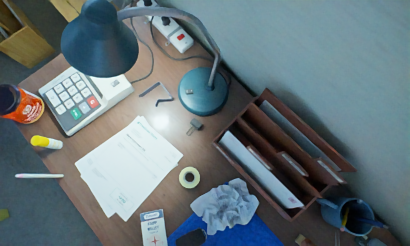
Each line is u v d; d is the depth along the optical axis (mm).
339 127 520
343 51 373
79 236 1309
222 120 706
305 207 566
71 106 677
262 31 500
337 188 660
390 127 404
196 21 385
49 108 712
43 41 1466
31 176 540
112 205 643
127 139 688
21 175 511
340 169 561
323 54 410
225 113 711
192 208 629
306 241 609
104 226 633
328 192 657
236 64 709
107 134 694
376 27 306
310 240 613
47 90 699
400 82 333
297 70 498
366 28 318
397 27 286
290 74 527
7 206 1346
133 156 676
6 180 1381
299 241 613
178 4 739
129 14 351
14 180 1381
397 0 267
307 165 590
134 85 732
